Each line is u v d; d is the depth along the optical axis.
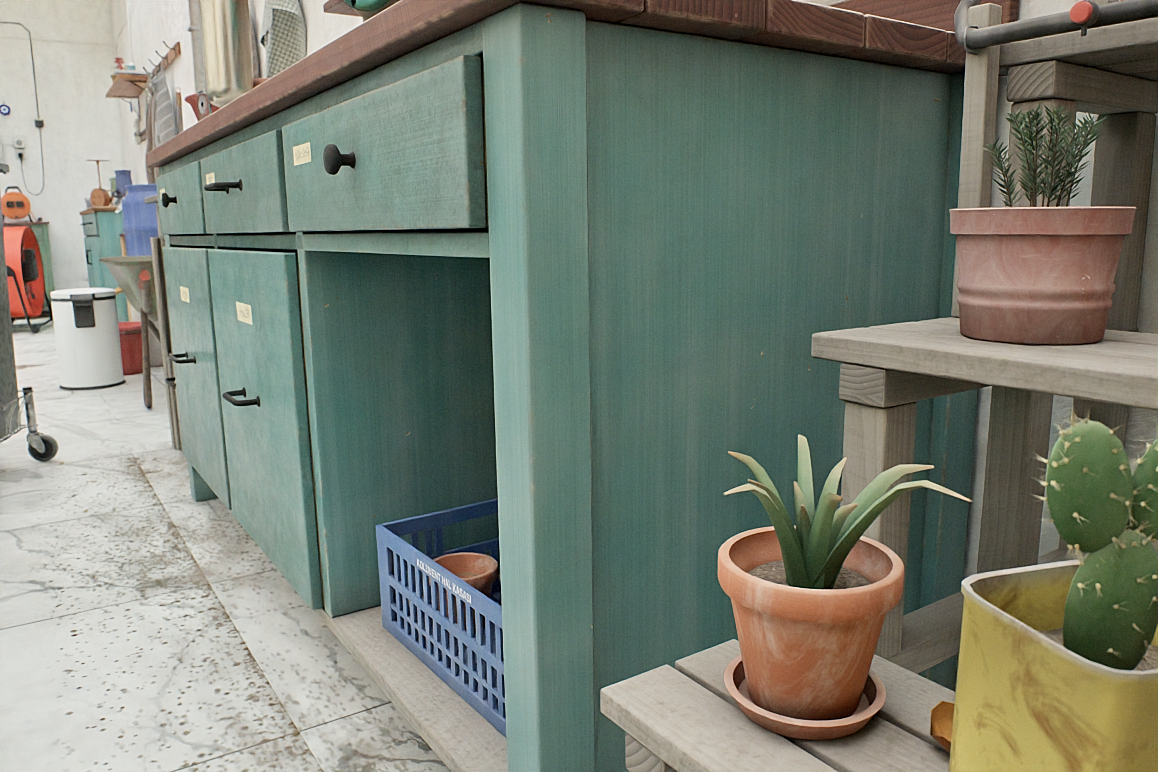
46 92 7.055
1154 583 0.402
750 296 0.807
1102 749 0.356
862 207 0.877
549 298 0.660
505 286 0.674
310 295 1.135
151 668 1.322
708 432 0.802
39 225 6.873
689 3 0.674
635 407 0.749
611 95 0.688
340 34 2.668
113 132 7.379
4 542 1.875
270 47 2.998
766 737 0.550
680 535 0.802
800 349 0.856
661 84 0.713
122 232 5.681
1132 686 0.349
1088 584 0.394
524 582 0.706
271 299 1.216
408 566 1.092
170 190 1.830
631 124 0.703
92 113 7.267
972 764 0.432
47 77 7.042
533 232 0.644
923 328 0.703
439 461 1.277
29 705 1.216
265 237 1.275
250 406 1.410
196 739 1.134
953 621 0.749
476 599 0.940
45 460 2.540
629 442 0.751
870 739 0.545
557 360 0.673
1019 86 0.725
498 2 0.616
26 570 1.715
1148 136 0.810
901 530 0.673
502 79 0.641
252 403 1.345
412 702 0.999
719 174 0.763
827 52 0.813
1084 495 0.381
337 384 1.173
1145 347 0.582
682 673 0.644
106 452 2.651
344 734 1.145
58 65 7.073
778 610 0.520
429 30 0.699
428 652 1.074
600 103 0.683
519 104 0.625
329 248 1.030
